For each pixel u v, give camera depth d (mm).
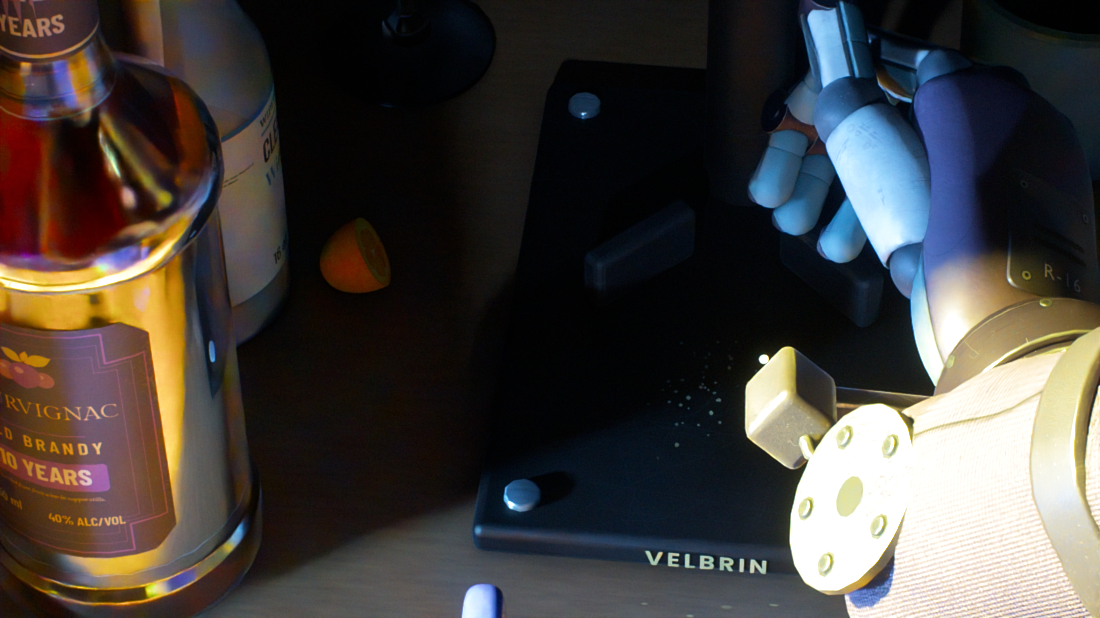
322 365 1038
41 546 934
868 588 724
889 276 1053
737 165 1063
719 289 1048
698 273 1053
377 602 968
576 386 1016
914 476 708
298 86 1135
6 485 921
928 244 861
